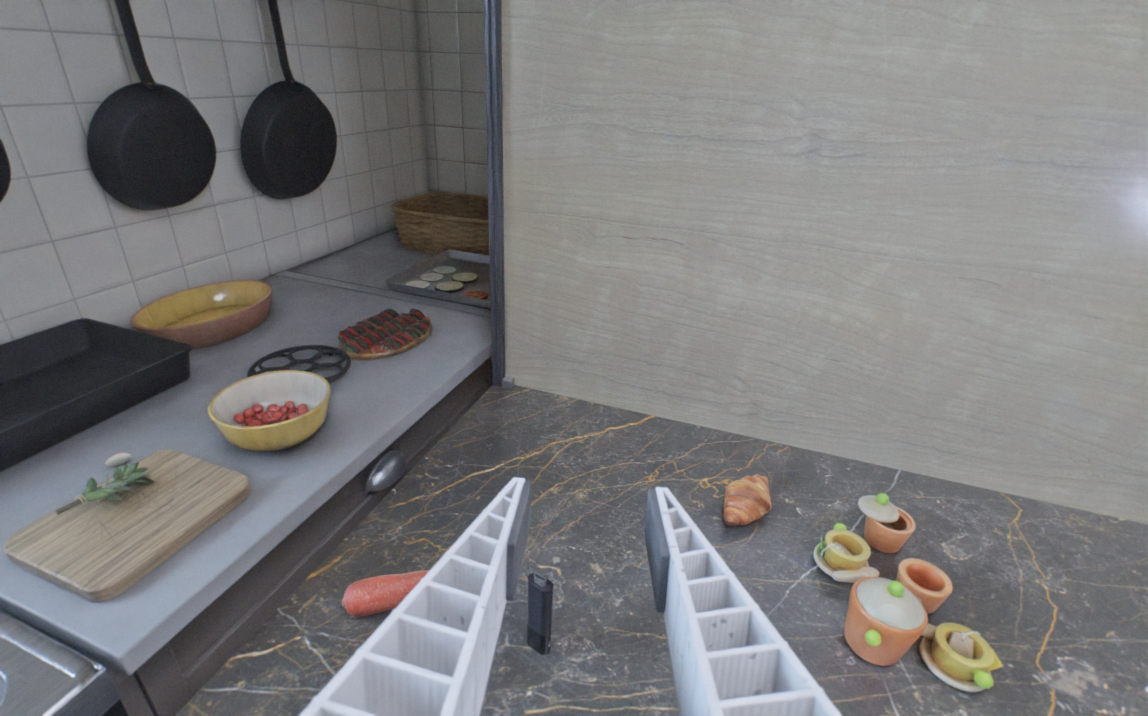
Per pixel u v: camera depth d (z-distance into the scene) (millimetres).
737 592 108
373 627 639
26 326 997
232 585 709
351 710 77
